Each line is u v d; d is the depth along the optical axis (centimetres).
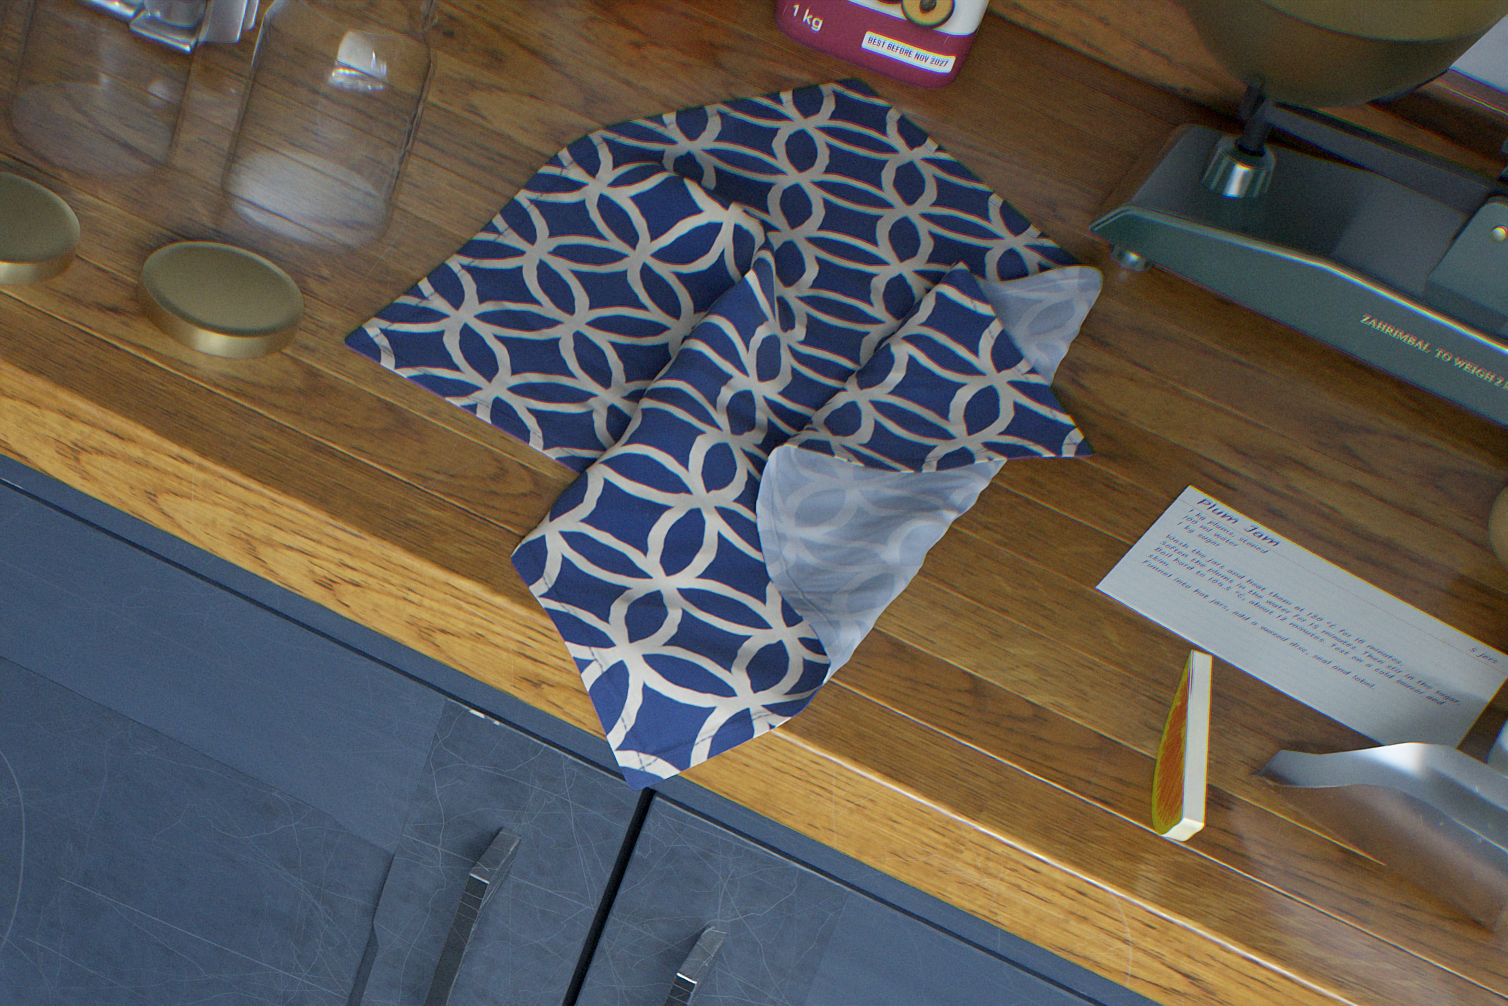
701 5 202.2
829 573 169.7
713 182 190.4
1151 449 183.6
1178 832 160.3
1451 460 189.3
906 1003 172.0
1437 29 190.5
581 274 182.1
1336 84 181.3
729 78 197.8
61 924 188.1
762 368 178.6
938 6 199.0
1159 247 192.8
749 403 176.7
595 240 184.3
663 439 171.3
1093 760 166.1
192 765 180.5
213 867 183.1
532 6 198.1
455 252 181.0
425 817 176.1
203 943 185.6
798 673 165.0
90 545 175.2
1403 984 160.7
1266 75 182.1
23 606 178.2
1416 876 163.7
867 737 163.4
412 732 174.1
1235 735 169.7
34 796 184.7
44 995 190.7
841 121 197.3
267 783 178.3
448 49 193.2
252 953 184.8
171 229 176.8
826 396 179.9
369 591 166.1
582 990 177.9
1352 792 163.0
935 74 201.2
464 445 170.8
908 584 171.6
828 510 173.6
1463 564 183.3
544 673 165.0
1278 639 175.4
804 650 166.3
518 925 177.3
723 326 177.5
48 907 187.8
